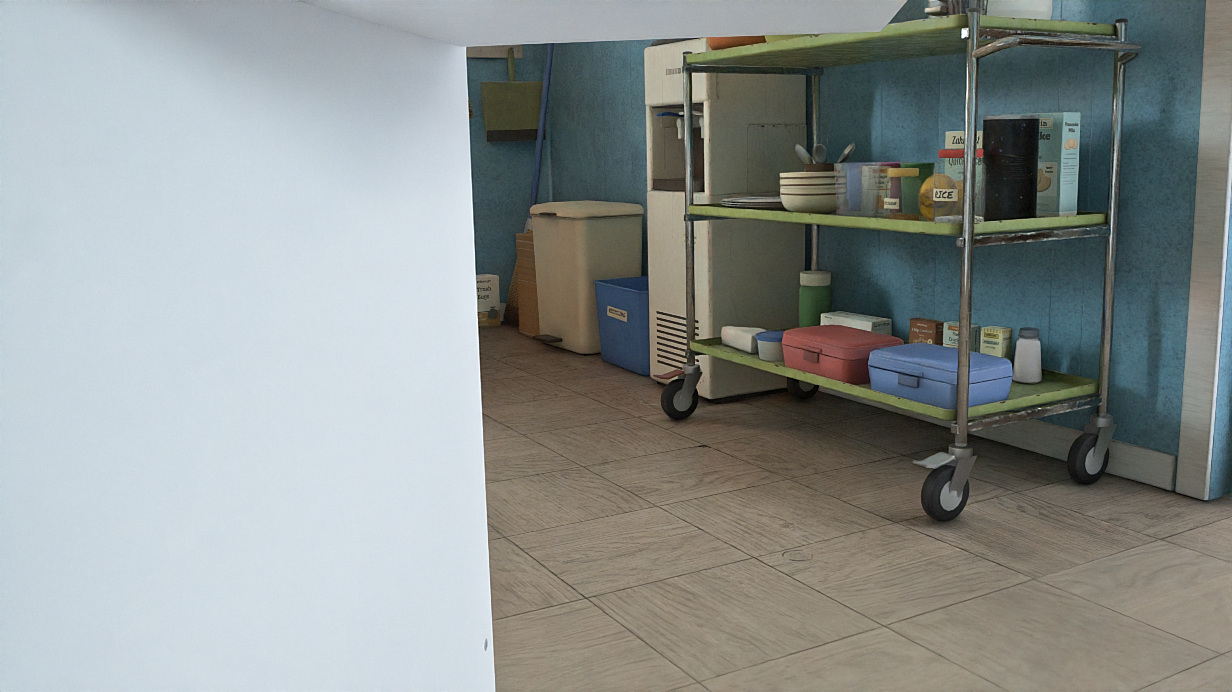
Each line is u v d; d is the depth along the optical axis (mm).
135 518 269
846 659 1408
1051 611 1531
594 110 3900
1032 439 2310
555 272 3576
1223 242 1888
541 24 446
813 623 1518
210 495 305
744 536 1864
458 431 539
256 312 332
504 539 1875
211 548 306
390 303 446
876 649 1434
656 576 1699
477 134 4093
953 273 2477
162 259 281
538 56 4166
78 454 247
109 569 259
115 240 261
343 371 398
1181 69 1934
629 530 1906
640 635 1494
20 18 226
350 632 405
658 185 2908
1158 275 2021
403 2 369
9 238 224
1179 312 1990
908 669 1376
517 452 2411
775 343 2439
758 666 1396
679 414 2652
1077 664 1373
